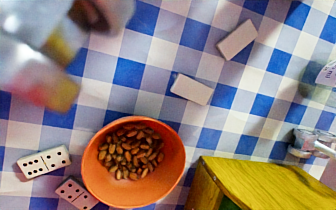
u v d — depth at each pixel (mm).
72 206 269
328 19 284
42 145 239
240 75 275
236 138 302
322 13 279
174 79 255
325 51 298
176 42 243
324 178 705
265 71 283
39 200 256
